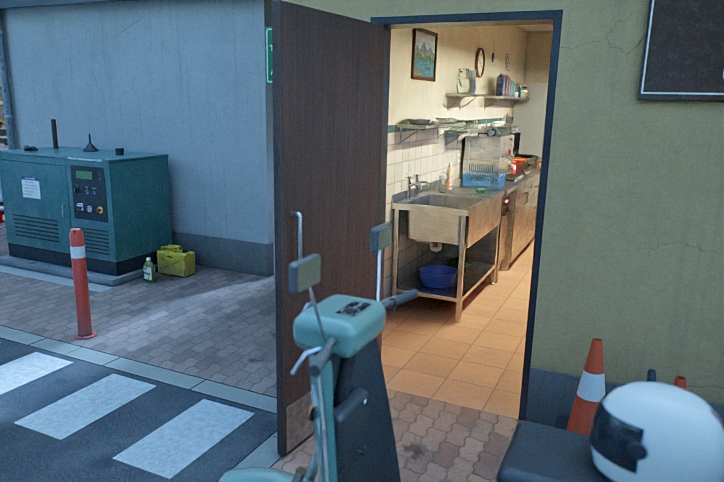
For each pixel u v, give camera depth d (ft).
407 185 15.852
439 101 17.919
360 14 10.445
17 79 22.032
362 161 10.228
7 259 19.424
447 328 14.937
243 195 18.736
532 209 22.972
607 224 9.406
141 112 19.829
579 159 9.391
